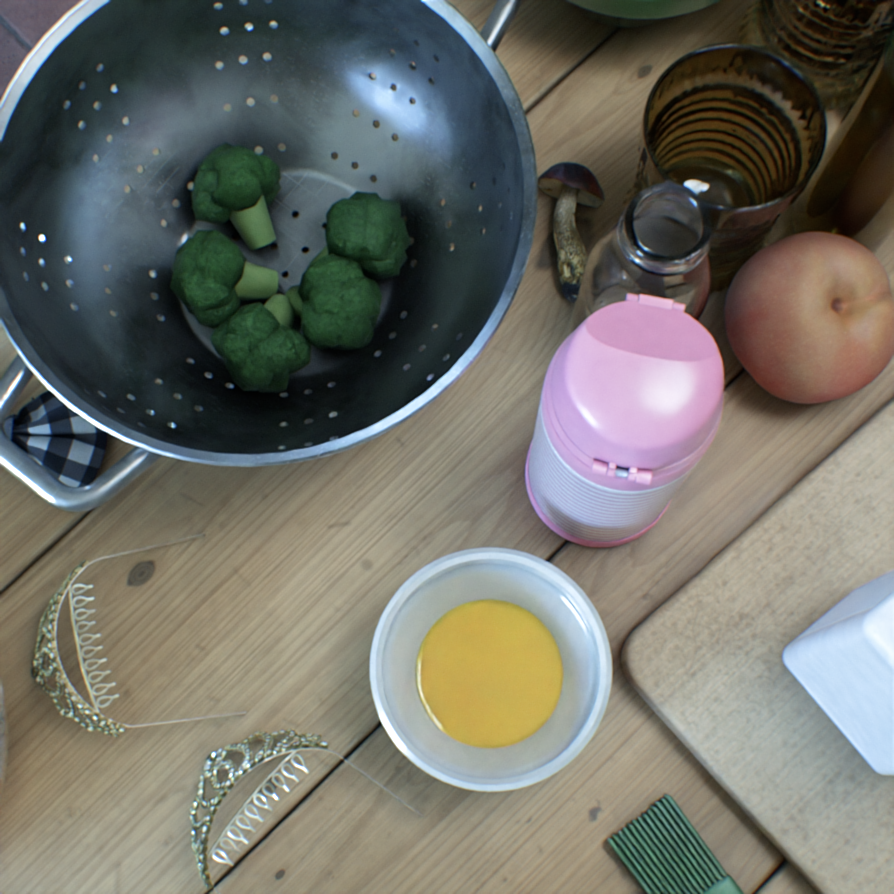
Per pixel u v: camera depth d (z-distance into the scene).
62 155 0.663
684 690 0.652
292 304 0.685
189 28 0.669
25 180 0.641
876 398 0.703
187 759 0.674
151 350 0.680
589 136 0.739
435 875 0.658
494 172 0.653
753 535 0.667
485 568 0.644
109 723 0.646
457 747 0.643
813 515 0.668
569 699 0.643
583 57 0.751
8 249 0.622
